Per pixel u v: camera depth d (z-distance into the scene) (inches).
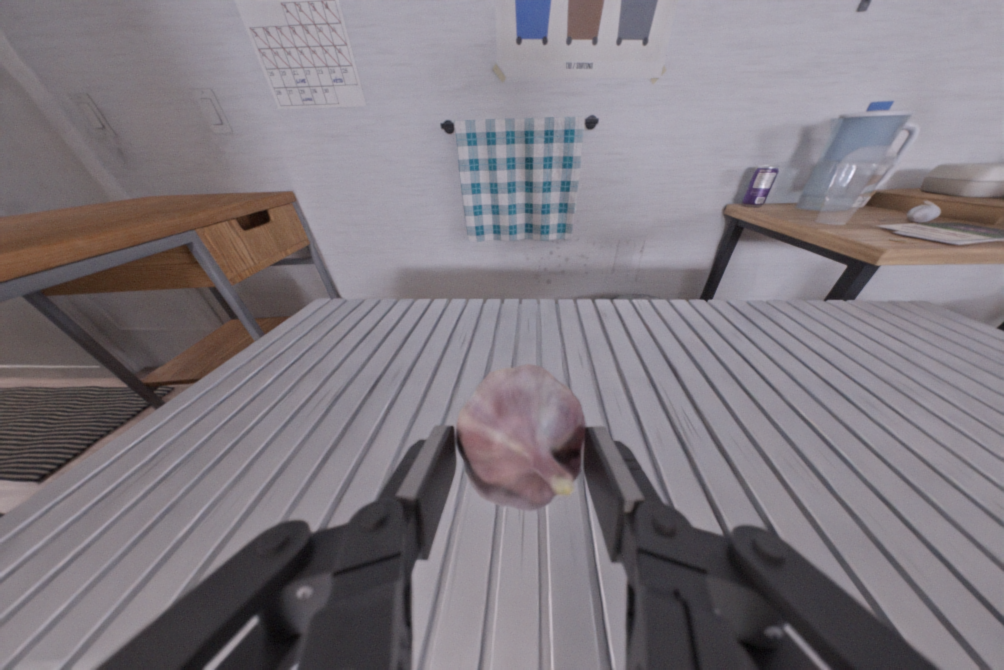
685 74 32.90
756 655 2.19
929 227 26.14
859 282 25.66
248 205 33.47
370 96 35.01
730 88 33.48
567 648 7.33
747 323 20.22
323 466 12.26
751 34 30.85
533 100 34.72
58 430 53.76
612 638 7.46
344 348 18.81
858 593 8.08
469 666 7.11
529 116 35.65
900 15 29.69
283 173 40.35
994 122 34.50
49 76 34.90
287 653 2.20
